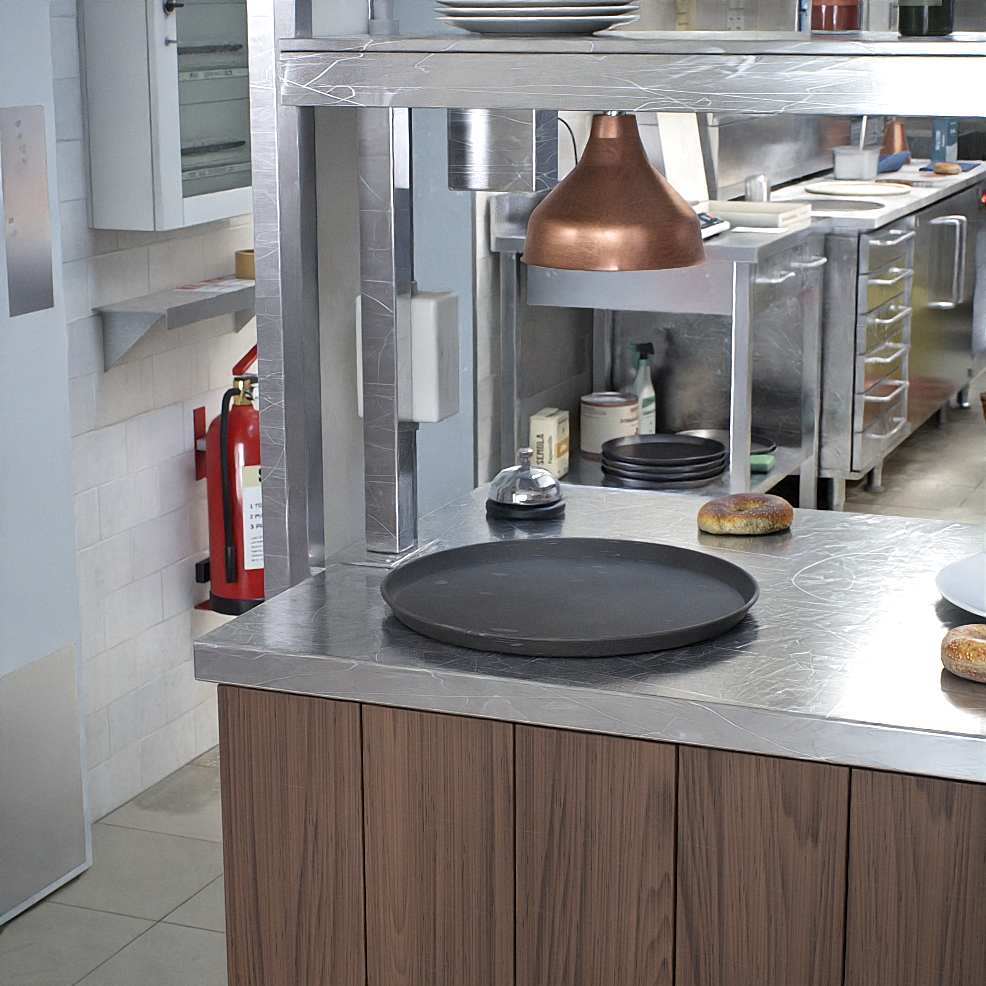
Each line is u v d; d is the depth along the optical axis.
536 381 5.849
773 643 1.957
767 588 2.135
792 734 1.774
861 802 1.768
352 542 2.322
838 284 5.891
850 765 1.761
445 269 5.395
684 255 2.056
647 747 1.831
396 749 1.926
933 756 1.731
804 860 1.799
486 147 2.249
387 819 1.945
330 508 2.266
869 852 1.775
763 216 5.578
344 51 1.995
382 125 2.158
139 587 4.044
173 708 4.197
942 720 1.750
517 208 5.540
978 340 7.561
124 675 4.020
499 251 5.434
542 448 5.570
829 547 2.289
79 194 3.753
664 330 6.109
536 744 1.870
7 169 3.337
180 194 3.769
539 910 1.904
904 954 1.782
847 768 1.768
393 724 1.921
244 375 4.349
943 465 6.859
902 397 6.415
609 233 2.028
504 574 2.176
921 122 9.540
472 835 1.915
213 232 4.188
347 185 2.240
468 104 1.957
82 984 3.318
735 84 1.860
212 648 1.972
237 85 4.062
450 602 2.078
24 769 3.516
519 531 2.364
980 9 10.022
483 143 2.250
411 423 2.255
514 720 1.870
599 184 2.053
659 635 1.916
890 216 5.968
